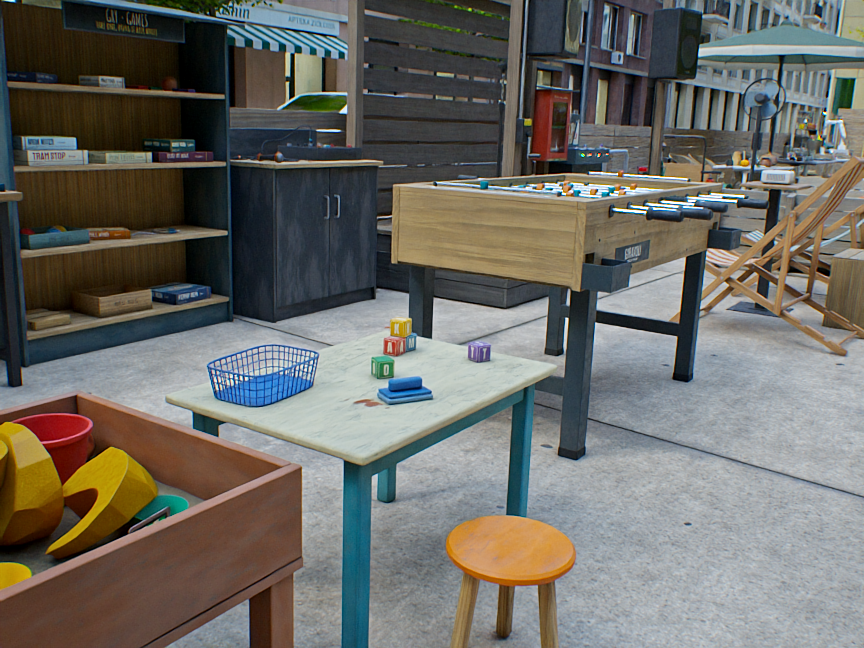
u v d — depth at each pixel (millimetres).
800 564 2227
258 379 1961
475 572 1594
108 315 4052
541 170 7806
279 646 1384
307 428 1673
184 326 4393
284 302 4676
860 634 1922
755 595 2070
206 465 1451
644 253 3057
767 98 9728
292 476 1327
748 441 3106
